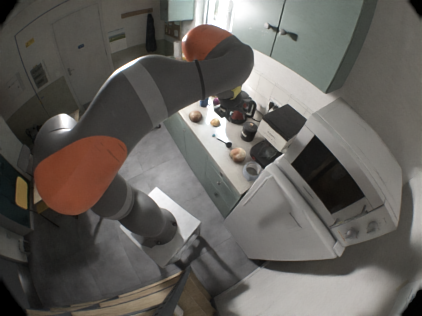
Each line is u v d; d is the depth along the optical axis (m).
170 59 0.223
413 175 0.300
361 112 0.556
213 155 0.987
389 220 0.194
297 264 0.830
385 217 0.209
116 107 0.185
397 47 0.190
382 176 0.265
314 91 0.781
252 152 0.978
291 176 0.533
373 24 0.240
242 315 0.570
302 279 0.601
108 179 0.199
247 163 0.920
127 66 0.204
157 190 0.976
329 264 0.535
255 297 0.732
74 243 1.134
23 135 1.436
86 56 1.674
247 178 0.890
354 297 0.195
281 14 0.438
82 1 0.864
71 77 1.723
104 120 0.175
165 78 0.219
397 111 0.344
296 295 0.489
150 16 1.774
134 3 1.468
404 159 0.357
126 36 1.891
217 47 0.259
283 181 0.549
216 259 1.346
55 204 0.128
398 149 0.388
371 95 0.461
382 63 0.321
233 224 1.251
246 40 0.681
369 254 0.322
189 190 1.777
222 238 1.486
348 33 0.267
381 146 0.349
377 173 0.269
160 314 0.202
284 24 0.460
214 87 0.269
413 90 0.208
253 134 1.017
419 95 0.181
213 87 0.268
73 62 1.567
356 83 0.515
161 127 2.309
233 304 0.780
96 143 0.167
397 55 0.215
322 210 0.439
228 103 0.448
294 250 0.597
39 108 1.522
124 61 2.242
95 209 0.286
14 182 0.851
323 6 0.273
